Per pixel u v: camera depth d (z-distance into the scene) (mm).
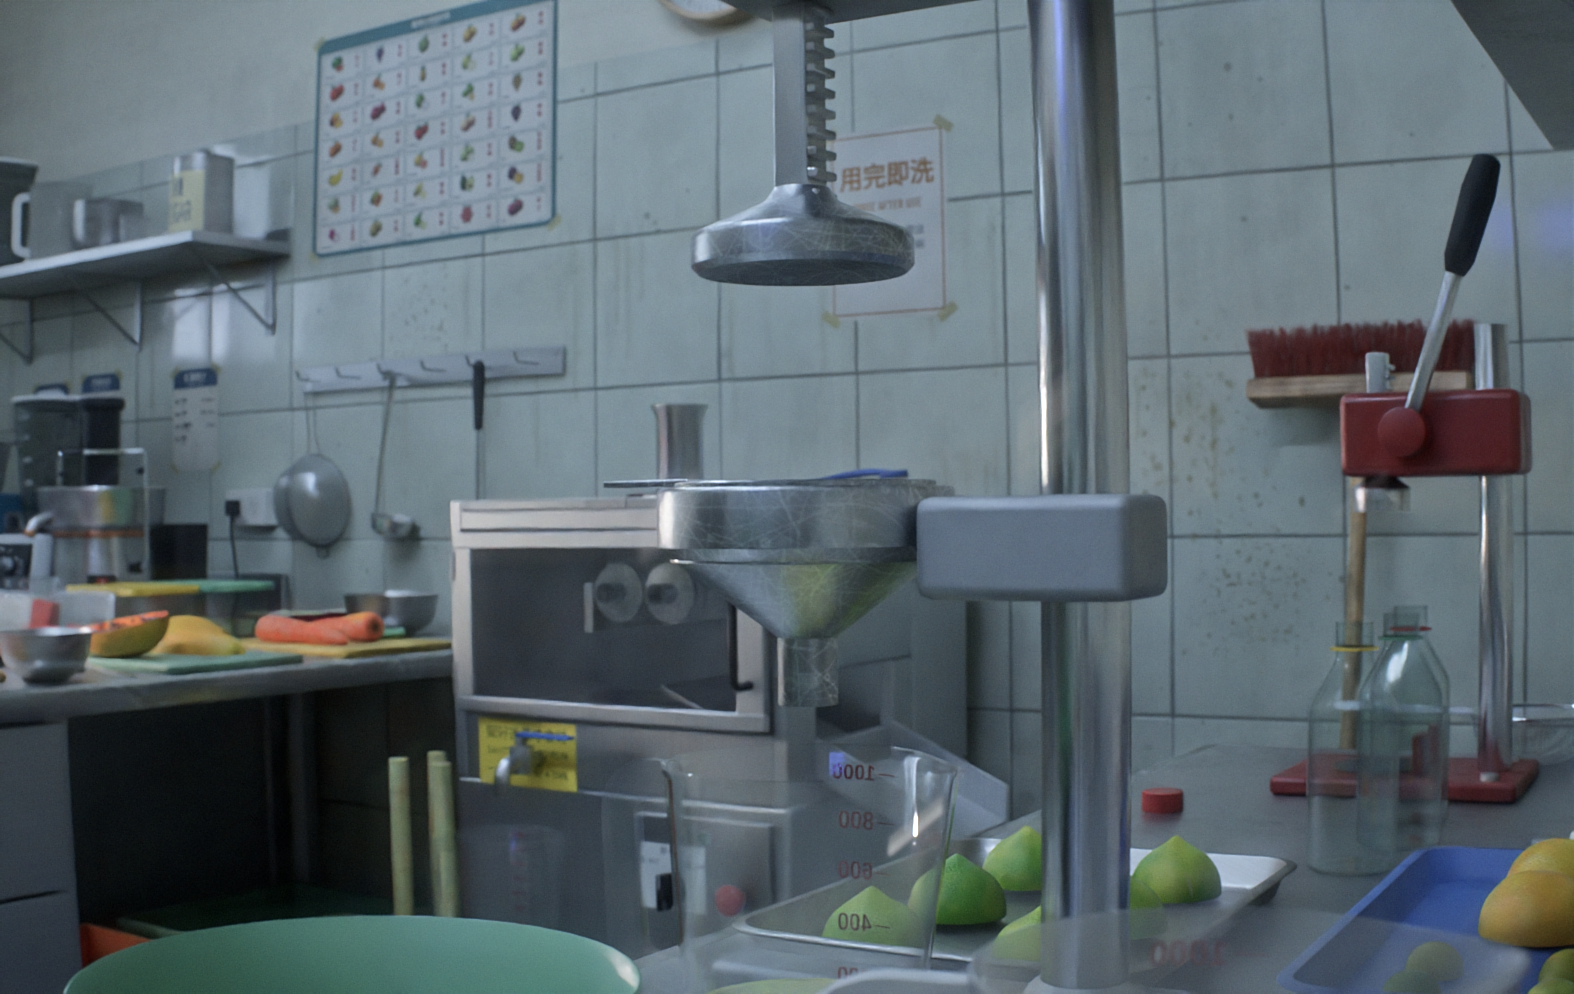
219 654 2476
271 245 3361
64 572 3125
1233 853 1194
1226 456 2447
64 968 2105
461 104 3177
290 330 3409
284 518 3361
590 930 2305
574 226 3039
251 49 3488
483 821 2400
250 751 3315
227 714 3268
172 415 3602
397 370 3244
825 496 683
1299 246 2390
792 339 2812
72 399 3468
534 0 3091
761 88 2843
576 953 618
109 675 2274
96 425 3185
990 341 2635
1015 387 2614
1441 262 2285
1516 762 1437
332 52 3359
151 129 3657
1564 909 867
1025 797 2604
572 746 2317
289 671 2460
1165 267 2495
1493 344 1392
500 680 2481
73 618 3106
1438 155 2285
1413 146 2302
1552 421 2208
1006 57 2619
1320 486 2377
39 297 3871
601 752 2293
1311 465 2384
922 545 690
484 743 2397
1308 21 2376
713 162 2891
